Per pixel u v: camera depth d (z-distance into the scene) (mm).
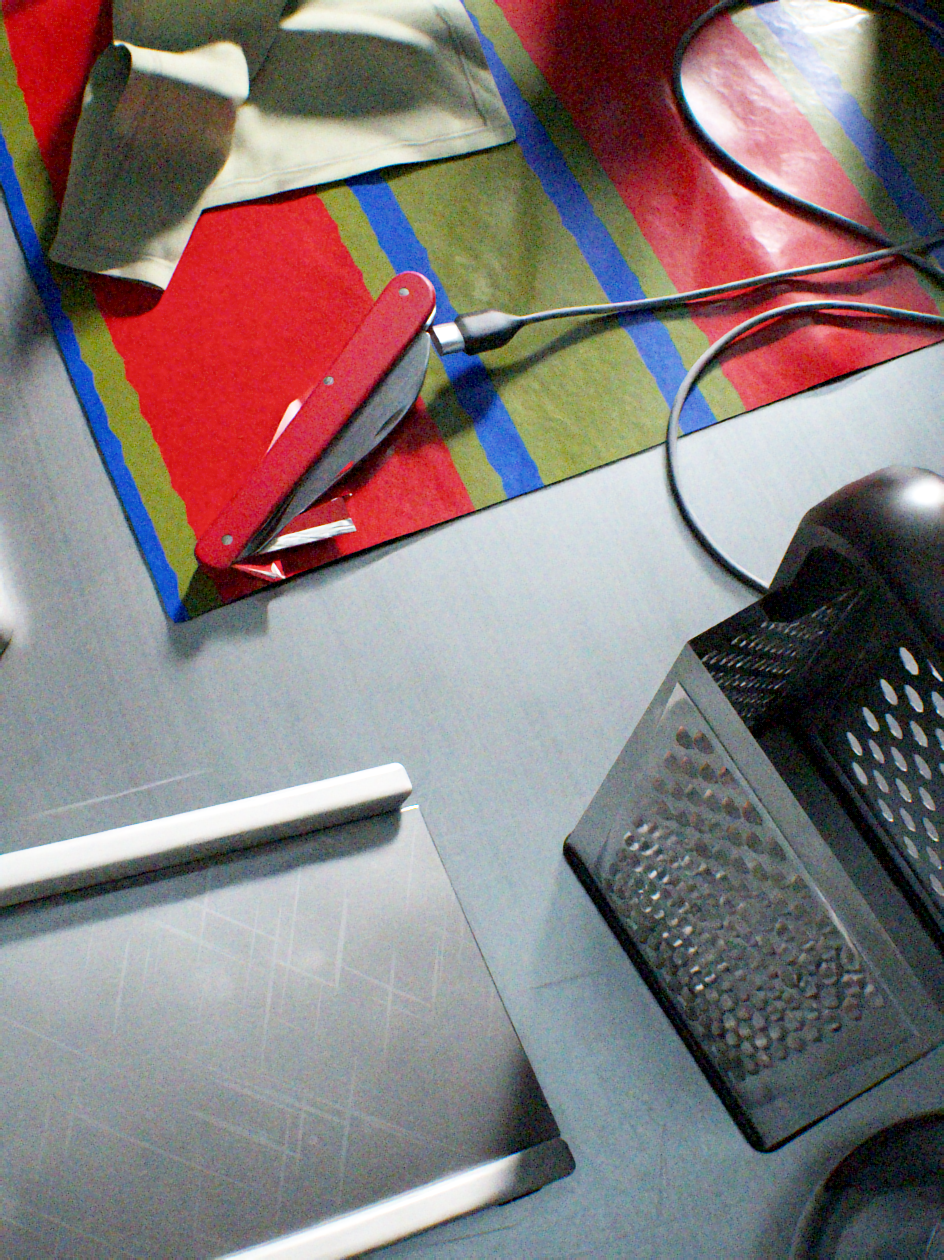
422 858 409
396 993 385
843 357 495
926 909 416
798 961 289
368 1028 377
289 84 546
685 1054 407
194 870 381
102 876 366
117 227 516
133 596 465
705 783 295
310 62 544
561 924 423
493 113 540
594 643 458
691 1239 386
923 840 389
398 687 452
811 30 561
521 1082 384
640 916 390
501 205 524
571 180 529
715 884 319
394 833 410
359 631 460
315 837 400
